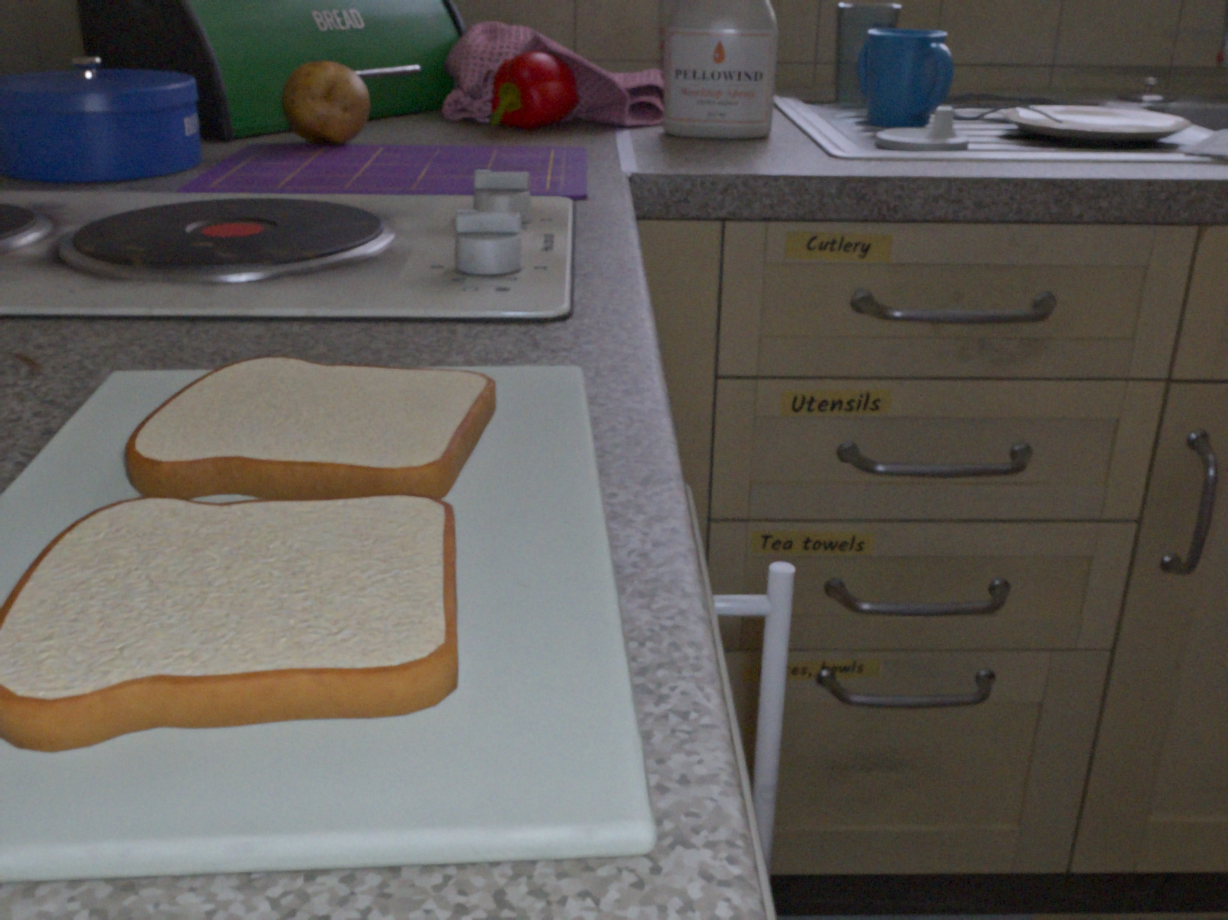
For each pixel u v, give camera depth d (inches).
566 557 14.34
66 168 36.15
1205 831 51.26
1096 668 47.90
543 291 25.35
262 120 44.82
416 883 9.90
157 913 9.56
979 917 56.09
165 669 11.15
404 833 9.95
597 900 9.75
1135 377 43.10
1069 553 45.84
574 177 37.74
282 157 40.29
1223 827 51.20
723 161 41.51
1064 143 46.88
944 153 43.11
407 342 22.85
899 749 49.59
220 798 10.29
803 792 50.33
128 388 19.36
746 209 39.81
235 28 44.08
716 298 41.59
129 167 36.73
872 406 43.27
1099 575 46.24
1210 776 50.51
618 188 36.88
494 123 45.91
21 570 13.87
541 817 10.13
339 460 15.58
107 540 13.47
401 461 15.58
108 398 18.94
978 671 47.83
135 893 9.75
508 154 41.44
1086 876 55.30
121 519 13.95
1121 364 42.90
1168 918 56.50
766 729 23.07
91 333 23.09
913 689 48.09
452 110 49.53
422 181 36.79
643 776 10.70
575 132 47.04
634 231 31.75
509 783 10.53
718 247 40.89
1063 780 50.02
